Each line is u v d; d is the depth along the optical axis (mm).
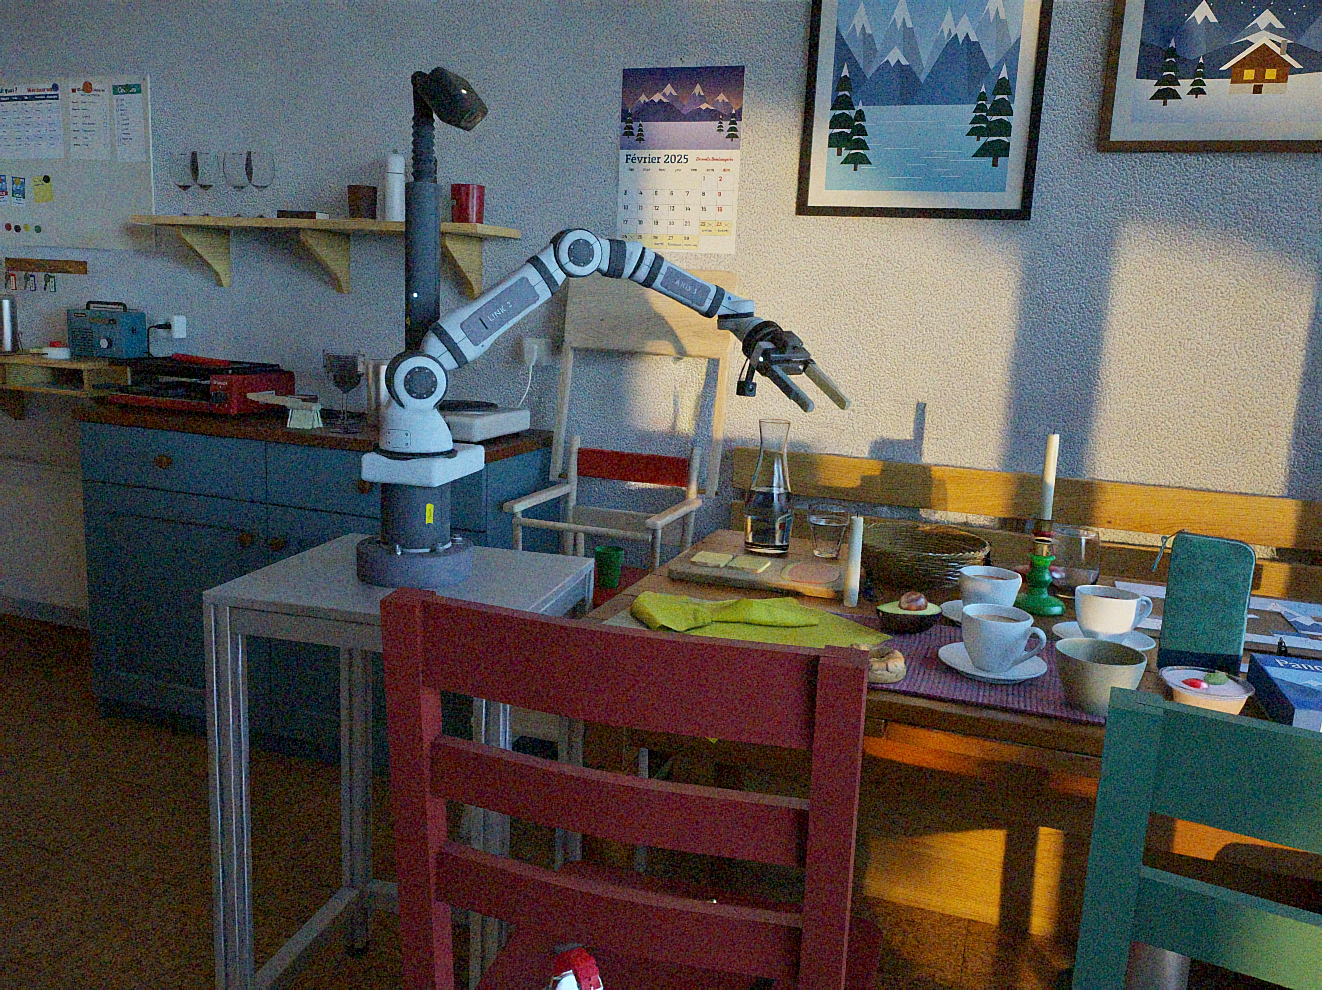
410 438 1510
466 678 892
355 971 1898
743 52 2430
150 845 2282
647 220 2567
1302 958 721
